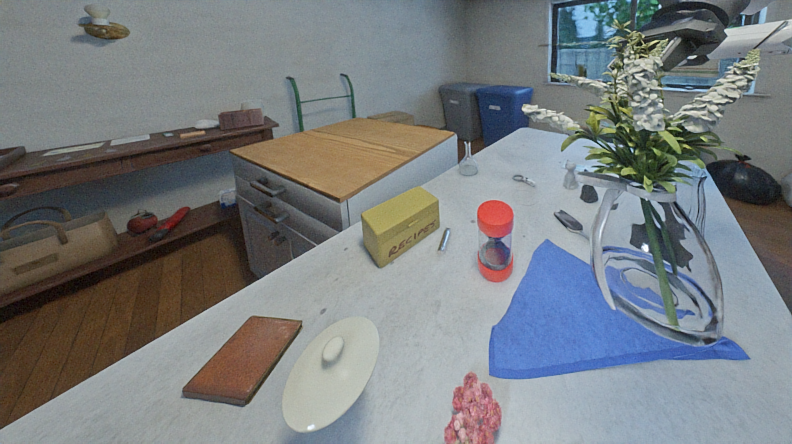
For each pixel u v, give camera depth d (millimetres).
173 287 946
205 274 1002
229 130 1182
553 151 967
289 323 334
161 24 1162
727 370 284
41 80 938
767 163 1608
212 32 1301
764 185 1393
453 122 2660
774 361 292
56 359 719
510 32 2730
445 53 2856
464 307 361
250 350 303
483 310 356
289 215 749
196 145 1081
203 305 874
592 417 249
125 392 272
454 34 2968
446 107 2676
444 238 487
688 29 259
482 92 2262
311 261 448
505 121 2192
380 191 722
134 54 1106
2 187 739
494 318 345
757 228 1228
